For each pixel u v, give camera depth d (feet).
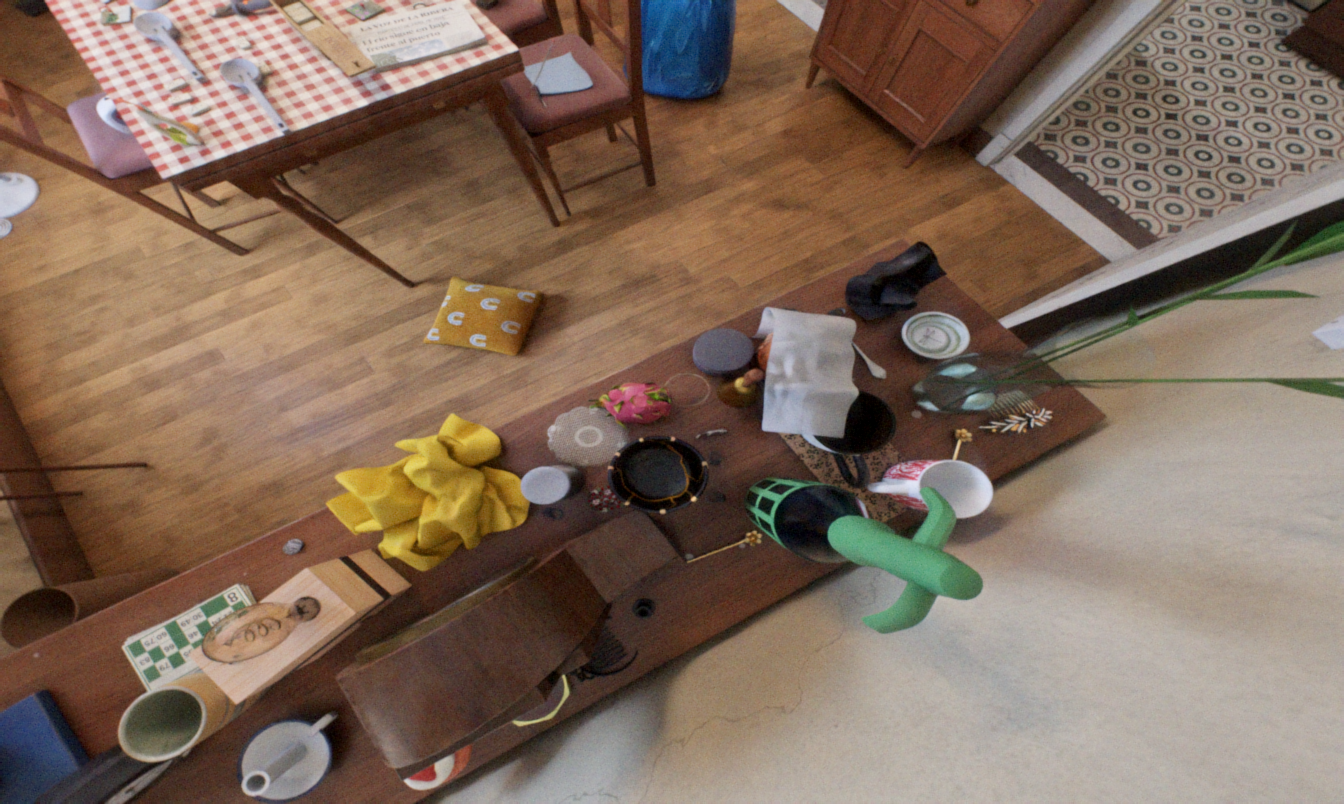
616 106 4.150
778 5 6.425
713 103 5.948
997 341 1.828
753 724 1.074
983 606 1.086
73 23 3.024
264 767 1.337
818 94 5.983
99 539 4.481
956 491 1.521
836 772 0.831
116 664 1.522
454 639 0.915
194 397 4.877
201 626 1.537
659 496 1.601
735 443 1.719
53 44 6.273
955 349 1.763
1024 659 0.874
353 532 1.476
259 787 1.320
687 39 4.983
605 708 1.519
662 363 1.808
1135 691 0.709
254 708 1.486
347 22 3.017
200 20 3.027
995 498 1.639
